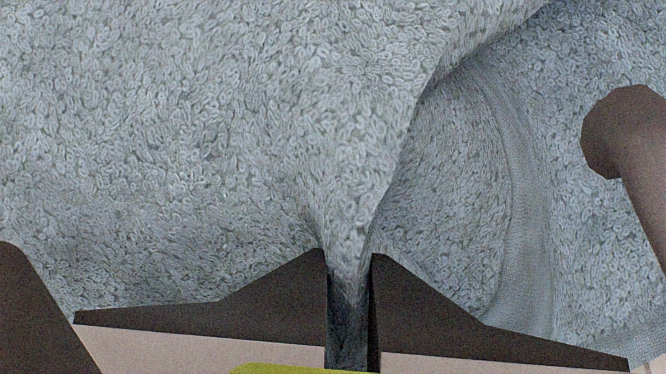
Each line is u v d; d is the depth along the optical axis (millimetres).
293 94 328
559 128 429
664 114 144
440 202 365
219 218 349
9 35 362
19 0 363
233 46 339
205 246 357
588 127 163
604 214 432
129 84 350
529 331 413
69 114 355
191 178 345
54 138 357
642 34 418
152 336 276
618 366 285
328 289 336
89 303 387
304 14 333
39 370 137
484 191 375
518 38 424
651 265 432
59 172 359
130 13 354
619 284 434
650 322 433
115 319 285
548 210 424
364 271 327
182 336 277
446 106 359
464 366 276
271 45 334
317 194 325
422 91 327
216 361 272
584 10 421
